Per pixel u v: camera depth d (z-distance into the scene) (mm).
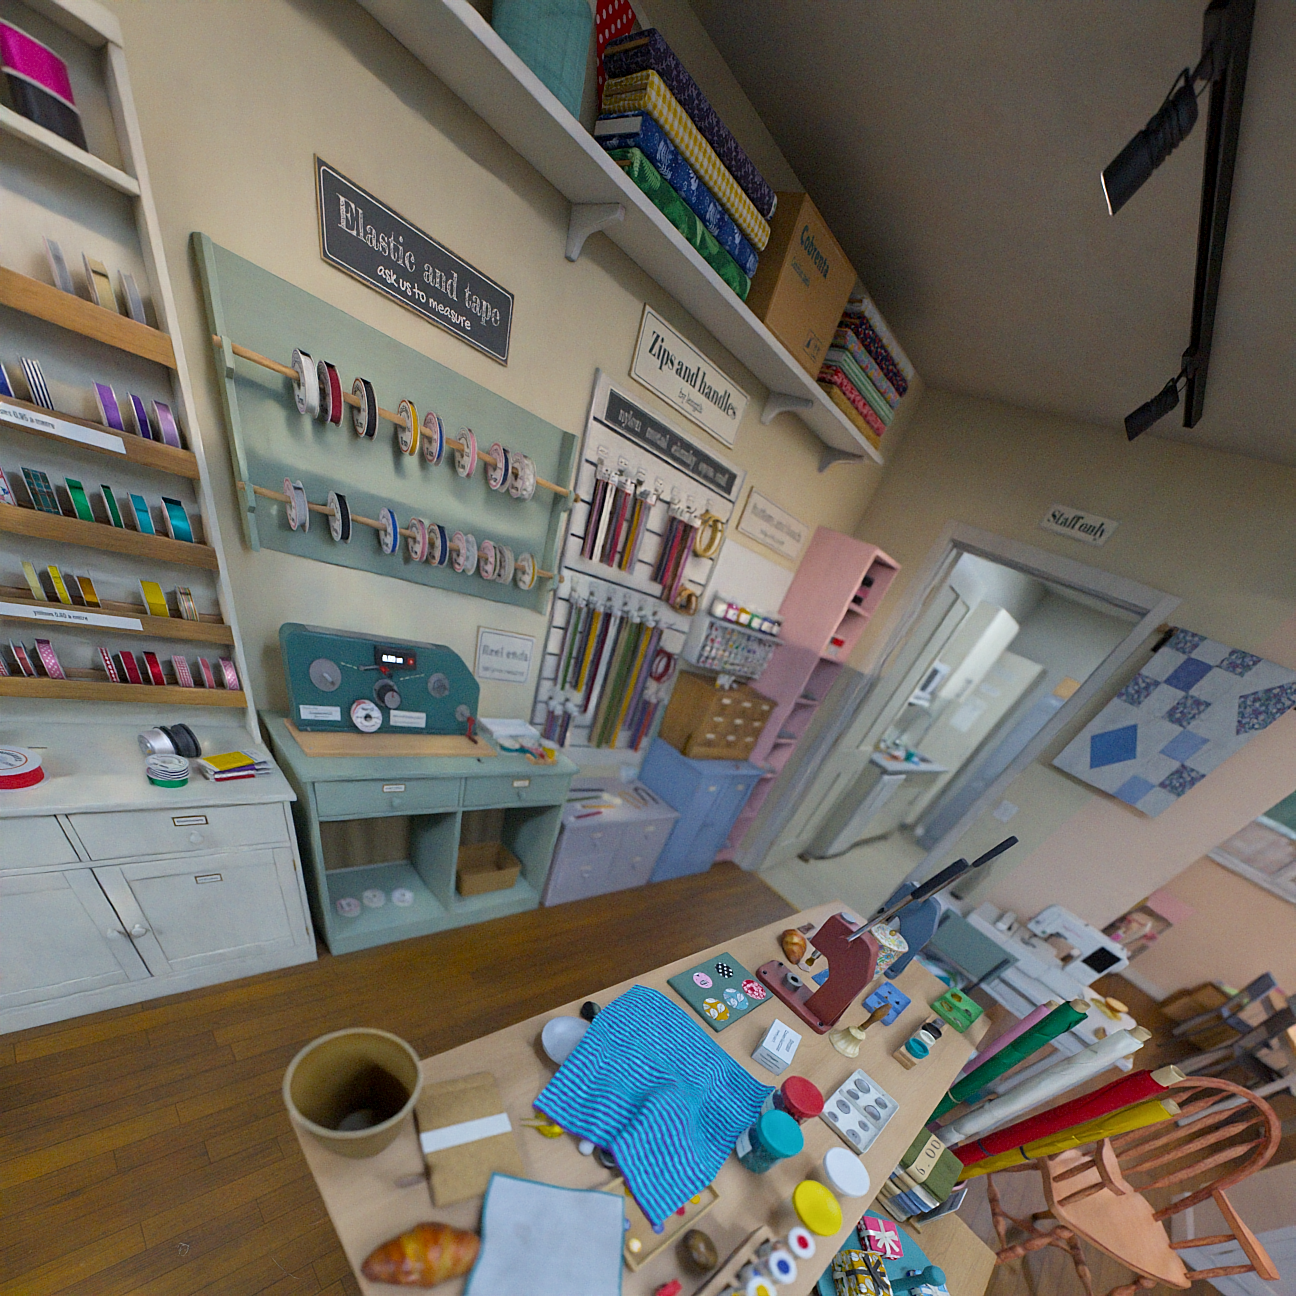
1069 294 1331
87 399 961
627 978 2424
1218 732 1815
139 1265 1140
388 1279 541
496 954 2247
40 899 1206
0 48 678
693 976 1115
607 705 2292
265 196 921
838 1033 1134
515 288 1208
